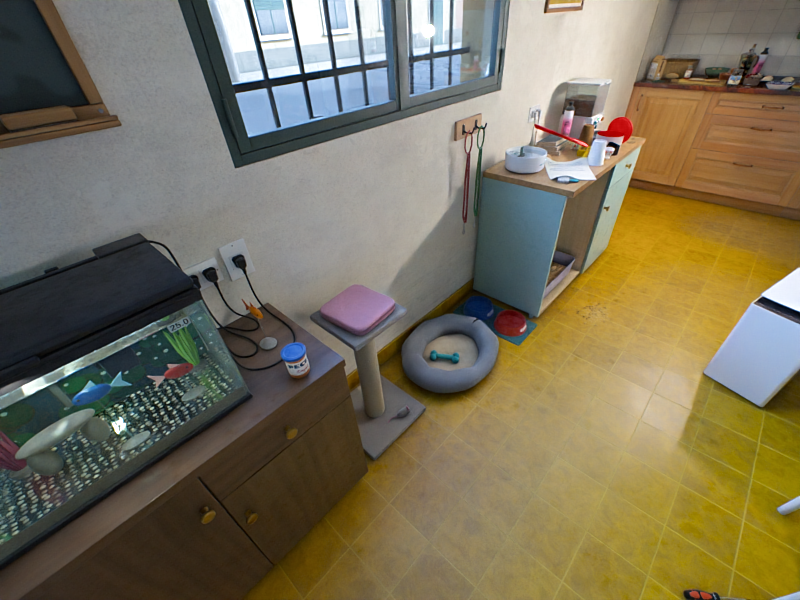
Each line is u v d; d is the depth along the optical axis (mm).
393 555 1266
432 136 1549
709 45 3204
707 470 1442
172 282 683
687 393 1726
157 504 751
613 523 1311
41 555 670
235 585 1084
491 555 1252
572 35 2078
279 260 1234
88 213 815
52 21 657
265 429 912
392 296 1800
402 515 1366
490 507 1373
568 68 2200
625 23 2553
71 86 711
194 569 925
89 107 736
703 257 2615
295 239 1247
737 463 1457
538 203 1794
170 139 872
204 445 830
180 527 835
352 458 1302
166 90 829
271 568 1195
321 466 1172
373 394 1563
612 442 1552
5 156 691
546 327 2125
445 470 1492
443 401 1756
